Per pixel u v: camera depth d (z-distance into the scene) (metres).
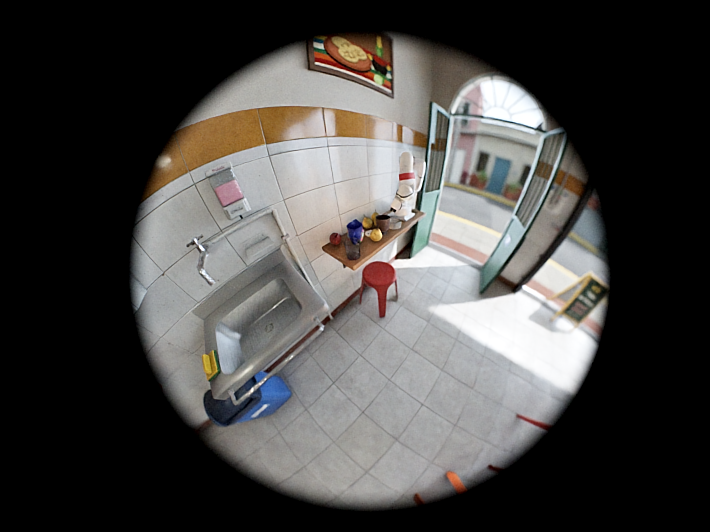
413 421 0.653
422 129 0.970
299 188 0.547
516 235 0.890
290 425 0.613
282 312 0.577
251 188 0.390
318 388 0.846
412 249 1.765
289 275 0.569
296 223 0.626
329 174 0.623
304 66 0.207
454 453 0.423
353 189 0.796
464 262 1.796
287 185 0.497
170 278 0.238
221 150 0.235
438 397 0.751
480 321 1.149
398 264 1.826
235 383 0.249
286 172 0.463
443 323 1.194
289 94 0.268
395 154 0.898
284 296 0.625
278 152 0.391
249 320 0.506
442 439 0.521
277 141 0.362
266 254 0.569
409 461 0.442
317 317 0.447
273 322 0.537
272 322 0.537
